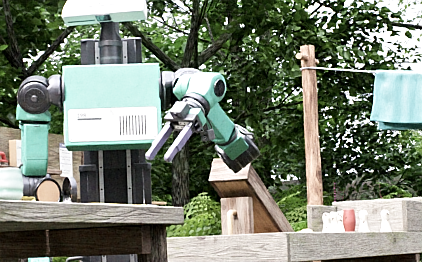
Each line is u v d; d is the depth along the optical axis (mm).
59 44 25157
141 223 2643
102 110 3136
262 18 17734
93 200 3293
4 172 2455
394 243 4952
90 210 2440
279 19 16570
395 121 7181
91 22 3200
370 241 4646
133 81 3150
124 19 3182
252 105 17651
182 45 37492
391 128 7223
